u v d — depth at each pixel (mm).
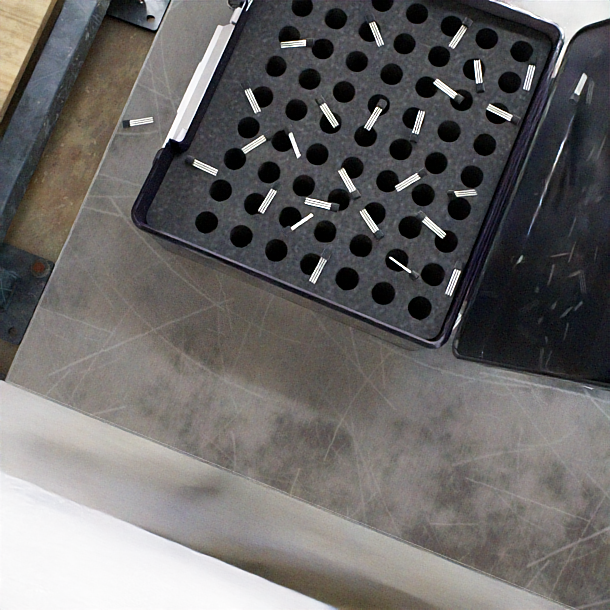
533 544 486
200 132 474
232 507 863
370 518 488
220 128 474
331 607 548
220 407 498
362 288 455
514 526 488
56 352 504
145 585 418
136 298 508
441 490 491
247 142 472
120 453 949
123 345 504
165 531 584
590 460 493
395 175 468
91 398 499
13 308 1407
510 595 1092
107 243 514
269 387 500
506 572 484
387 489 491
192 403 499
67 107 1471
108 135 1463
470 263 450
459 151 465
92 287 509
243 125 485
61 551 420
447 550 486
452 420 497
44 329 506
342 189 466
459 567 1204
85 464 754
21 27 1298
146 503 672
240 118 475
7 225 1309
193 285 509
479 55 474
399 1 482
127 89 1476
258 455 494
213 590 465
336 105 473
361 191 464
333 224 463
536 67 471
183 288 509
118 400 499
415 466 493
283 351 503
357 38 480
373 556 923
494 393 499
